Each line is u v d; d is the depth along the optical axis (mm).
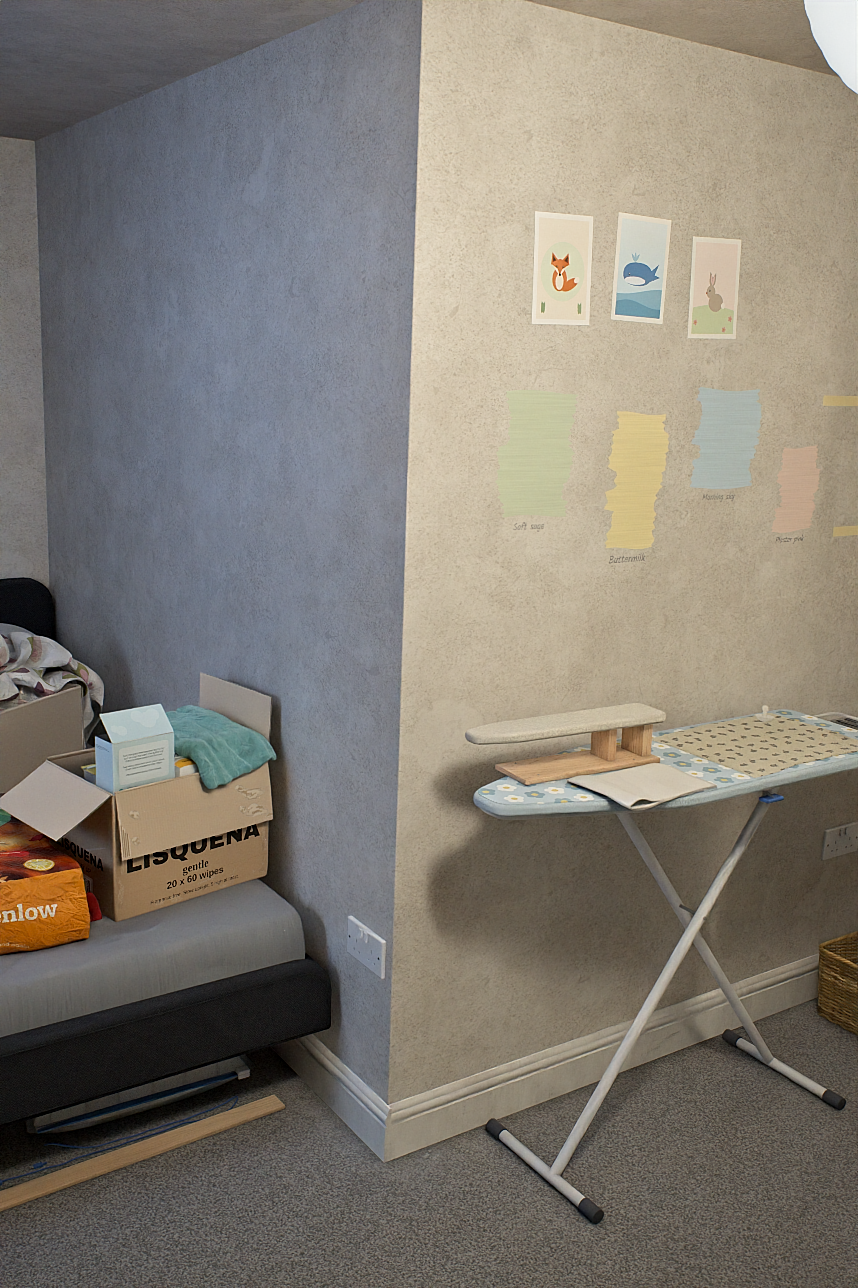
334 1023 2809
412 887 2554
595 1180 2611
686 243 2613
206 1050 2604
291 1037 2721
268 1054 3042
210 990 2593
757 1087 2974
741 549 2900
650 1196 2567
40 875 2524
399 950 2569
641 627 2770
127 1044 2495
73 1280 2278
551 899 2786
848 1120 2855
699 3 2253
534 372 2459
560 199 2409
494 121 2290
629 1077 2998
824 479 3015
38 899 2511
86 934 2569
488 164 2302
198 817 2745
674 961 2660
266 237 2724
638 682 2800
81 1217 2445
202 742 2776
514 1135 2755
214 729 2853
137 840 2640
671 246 2591
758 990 3269
